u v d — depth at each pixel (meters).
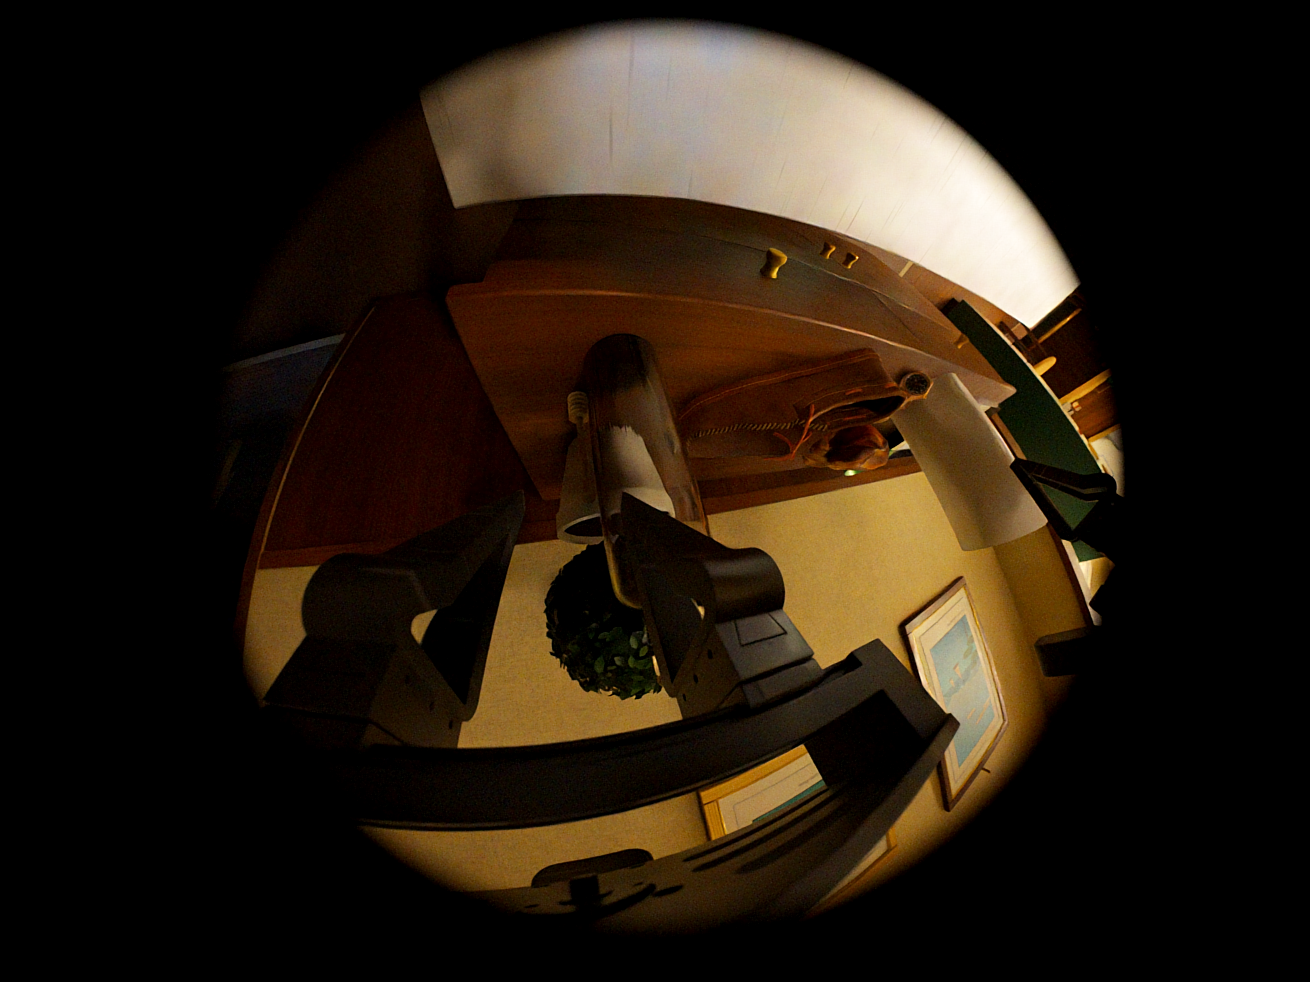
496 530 0.076
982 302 1.054
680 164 0.118
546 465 0.337
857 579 0.498
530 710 0.301
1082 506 0.603
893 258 0.834
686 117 0.095
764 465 0.521
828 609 0.456
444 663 0.056
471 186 0.102
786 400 0.255
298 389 0.707
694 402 0.281
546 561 0.401
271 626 0.230
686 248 0.251
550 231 0.217
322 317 0.554
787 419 0.251
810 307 0.245
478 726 0.274
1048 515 0.109
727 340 0.216
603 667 0.170
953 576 0.563
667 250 0.236
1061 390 1.187
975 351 0.499
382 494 0.376
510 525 0.089
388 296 0.604
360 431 0.412
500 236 0.595
